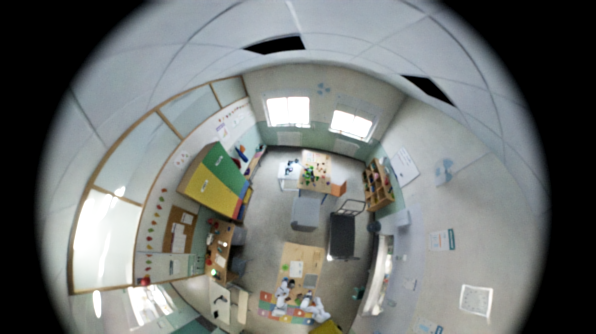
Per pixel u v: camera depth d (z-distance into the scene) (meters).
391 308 0.701
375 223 2.120
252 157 2.897
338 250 1.932
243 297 1.551
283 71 0.760
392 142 1.354
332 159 3.085
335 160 3.068
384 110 0.976
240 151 2.081
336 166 2.976
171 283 1.647
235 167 1.704
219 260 1.516
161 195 0.578
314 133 2.575
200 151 1.020
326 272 2.045
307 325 1.518
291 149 3.303
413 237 0.901
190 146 0.825
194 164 0.909
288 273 1.422
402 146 1.057
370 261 2.007
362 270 1.957
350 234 2.019
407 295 0.565
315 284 1.347
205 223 1.587
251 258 2.220
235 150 2.003
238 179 1.919
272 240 2.351
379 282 1.307
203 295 1.732
